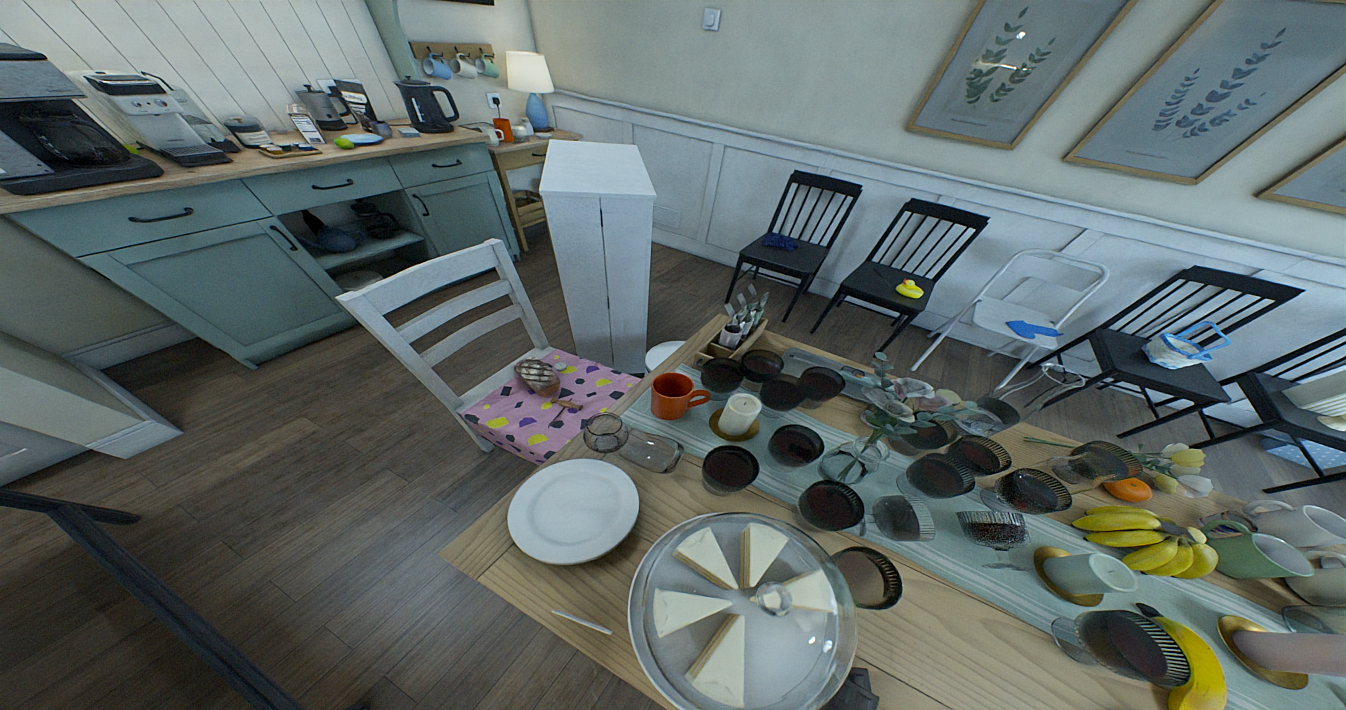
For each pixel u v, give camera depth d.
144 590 0.905
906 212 2.000
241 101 1.462
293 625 1.030
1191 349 1.662
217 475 1.303
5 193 0.999
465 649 1.030
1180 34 1.241
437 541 1.221
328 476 1.340
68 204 1.053
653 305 2.322
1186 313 1.703
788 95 1.857
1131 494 0.777
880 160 1.857
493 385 1.199
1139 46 1.294
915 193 1.917
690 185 2.462
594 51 2.120
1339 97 1.195
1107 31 1.287
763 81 1.861
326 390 1.610
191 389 1.545
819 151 1.964
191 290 1.349
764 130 2.023
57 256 1.344
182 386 1.551
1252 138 1.314
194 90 1.362
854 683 0.500
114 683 0.916
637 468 0.743
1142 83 1.334
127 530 1.155
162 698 0.906
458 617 1.080
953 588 0.639
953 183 1.805
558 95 2.404
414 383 1.686
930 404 0.602
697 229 2.696
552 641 1.062
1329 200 1.345
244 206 1.332
